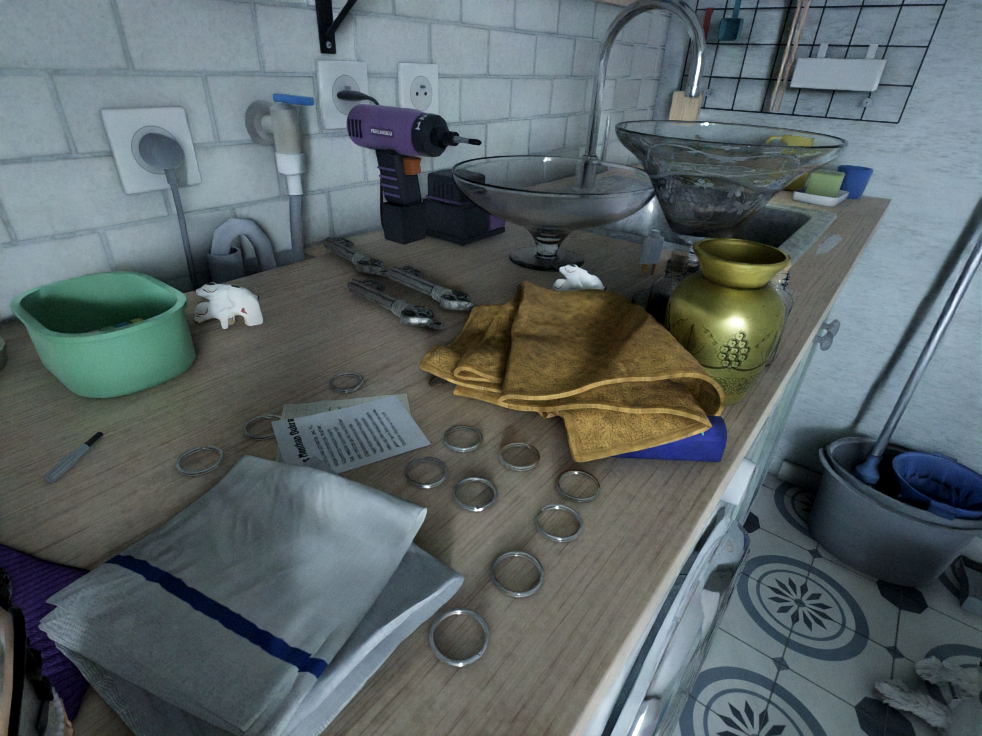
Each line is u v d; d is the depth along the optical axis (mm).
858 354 1465
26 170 512
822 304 662
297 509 315
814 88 1228
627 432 372
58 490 339
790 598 1341
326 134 751
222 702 220
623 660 278
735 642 1230
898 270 1338
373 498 316
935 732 1075
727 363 422
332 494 321
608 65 1272
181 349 456
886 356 1425
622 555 310
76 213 554
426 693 239
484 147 1025
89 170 550
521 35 997
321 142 748
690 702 1110
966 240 1237
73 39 507
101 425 399
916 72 1183
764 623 1275
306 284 659
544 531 320
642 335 432
